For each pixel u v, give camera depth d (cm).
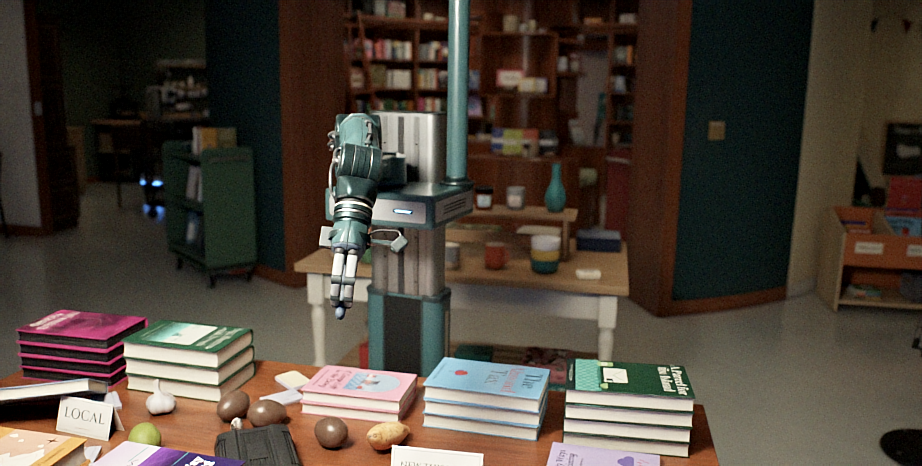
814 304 489.0
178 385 156.3
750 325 443.8
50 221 665.6
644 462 129.1
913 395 340.5
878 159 851.2
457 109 173.2
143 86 1052.1
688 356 391.0
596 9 970.9
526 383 144.6
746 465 276.2
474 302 276.6
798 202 490.6
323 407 149.3
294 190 495.5
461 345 310.0
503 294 273.5
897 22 819.7
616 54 946.0
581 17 980.2
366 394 147.2
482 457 121.3
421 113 180.2
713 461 132.4
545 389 148.7
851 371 370.7
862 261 462.3
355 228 106.2
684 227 451.5
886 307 483.3
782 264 492.5
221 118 563.2
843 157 529.9
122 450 109.0
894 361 384.6
